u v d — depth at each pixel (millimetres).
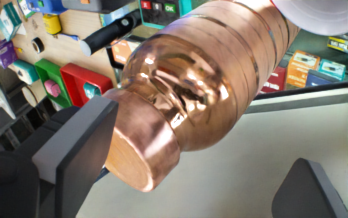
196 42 139
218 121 139
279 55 189
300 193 70
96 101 71
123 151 123
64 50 662
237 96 143
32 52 826
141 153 115
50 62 756
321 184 64
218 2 177
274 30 178
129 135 114
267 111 288
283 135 224
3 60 923
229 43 146
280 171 179
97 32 366
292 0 179
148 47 142
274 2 173
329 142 179
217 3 175
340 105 219
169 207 199
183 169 250
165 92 132
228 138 270
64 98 844
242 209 161
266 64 168
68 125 57
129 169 132
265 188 170
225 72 137
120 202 237
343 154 158
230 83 139
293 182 76
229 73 139
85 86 631
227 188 191
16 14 730
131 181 142
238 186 187
